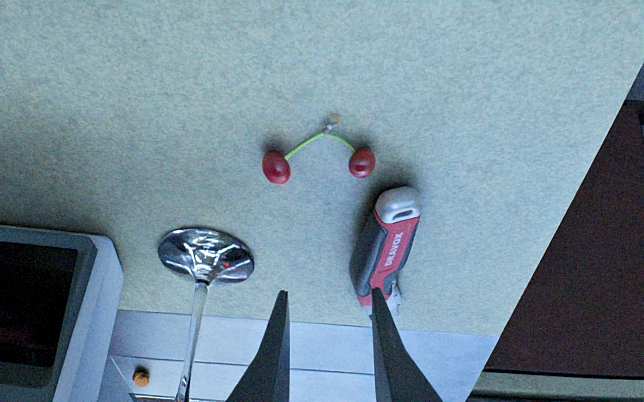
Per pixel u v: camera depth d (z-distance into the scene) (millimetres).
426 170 359
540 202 374
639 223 1249
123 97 329
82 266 405
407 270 444
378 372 189
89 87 325
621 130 1372
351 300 484
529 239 405
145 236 432
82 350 382
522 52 290
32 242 417
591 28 277
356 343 543
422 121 328
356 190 377
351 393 634
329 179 371
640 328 1133
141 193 394
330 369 590
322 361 577
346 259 438
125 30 295
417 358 558
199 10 283
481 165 352
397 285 461
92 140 358
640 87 1498
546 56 290
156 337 560
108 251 425
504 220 391
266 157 345
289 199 389
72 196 402
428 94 313
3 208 418
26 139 361
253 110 330
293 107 327
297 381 619
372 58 298
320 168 363
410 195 354
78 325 389
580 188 1291
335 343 546
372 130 336
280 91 318
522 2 269
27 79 324
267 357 177
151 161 369
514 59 293
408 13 277
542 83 303
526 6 270
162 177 380
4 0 285
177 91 323
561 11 271
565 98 310
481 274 442
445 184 367
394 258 389
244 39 294
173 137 351
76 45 304
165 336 557
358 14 279
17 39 303
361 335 530
